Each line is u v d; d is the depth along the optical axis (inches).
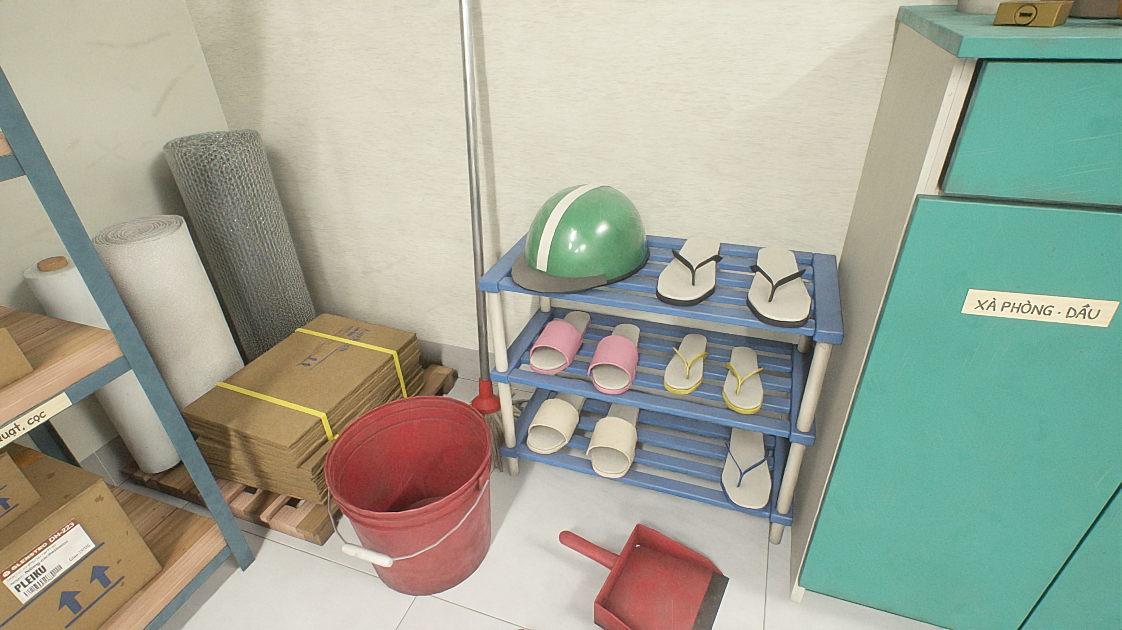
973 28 21.74
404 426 44.34
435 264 55.48
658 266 40.38
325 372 48.82
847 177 38.89
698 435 53.59
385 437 43.82
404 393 54.20
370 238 56.64
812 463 39.11
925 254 24.11
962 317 24.91
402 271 57.44
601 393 41.19
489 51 42.89
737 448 46.24
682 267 38.73
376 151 51.05
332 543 44.77
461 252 53.62
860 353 29.33
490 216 50.44
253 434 42.45
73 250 28.88
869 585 34.97
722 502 42.47
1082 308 23.09
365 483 43.09
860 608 38.79
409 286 58.17
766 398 40.07
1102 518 27.49
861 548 33.66
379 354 50.86
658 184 43.69
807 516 37.59
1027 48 19.40
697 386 41.20
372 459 43.46
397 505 46.62
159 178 50.05
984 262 23.48
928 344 26.04
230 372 50.32
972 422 27.24
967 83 21.33
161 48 48.52
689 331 47.74
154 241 42.41
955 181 22.35
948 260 23.92
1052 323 23.79
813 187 39.97
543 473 50.23
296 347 52.32
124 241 42.23
